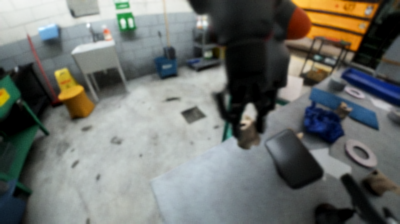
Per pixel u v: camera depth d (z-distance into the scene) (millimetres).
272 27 177
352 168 301
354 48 2564
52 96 2181
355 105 508
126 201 1002
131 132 1619
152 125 1710
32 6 1414
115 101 2184
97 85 2545
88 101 1919
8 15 1302
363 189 252
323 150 359
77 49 1939
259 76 222
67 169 1200
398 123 407
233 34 181
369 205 156
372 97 573
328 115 430
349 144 358
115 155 1355
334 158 333
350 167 304
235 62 197
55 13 1637
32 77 1853
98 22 2029
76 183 1094
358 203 170
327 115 433
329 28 2879
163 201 280
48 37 1649
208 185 307
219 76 2828
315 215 233
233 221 245
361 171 289
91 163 1271
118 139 1531
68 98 1616
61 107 2093
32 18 1485
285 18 557
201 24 2774
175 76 2891
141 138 1540
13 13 1322
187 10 2673
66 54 2006
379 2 1904
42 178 1091
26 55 1661
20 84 1778
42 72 1820
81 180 1121
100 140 1518
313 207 247
